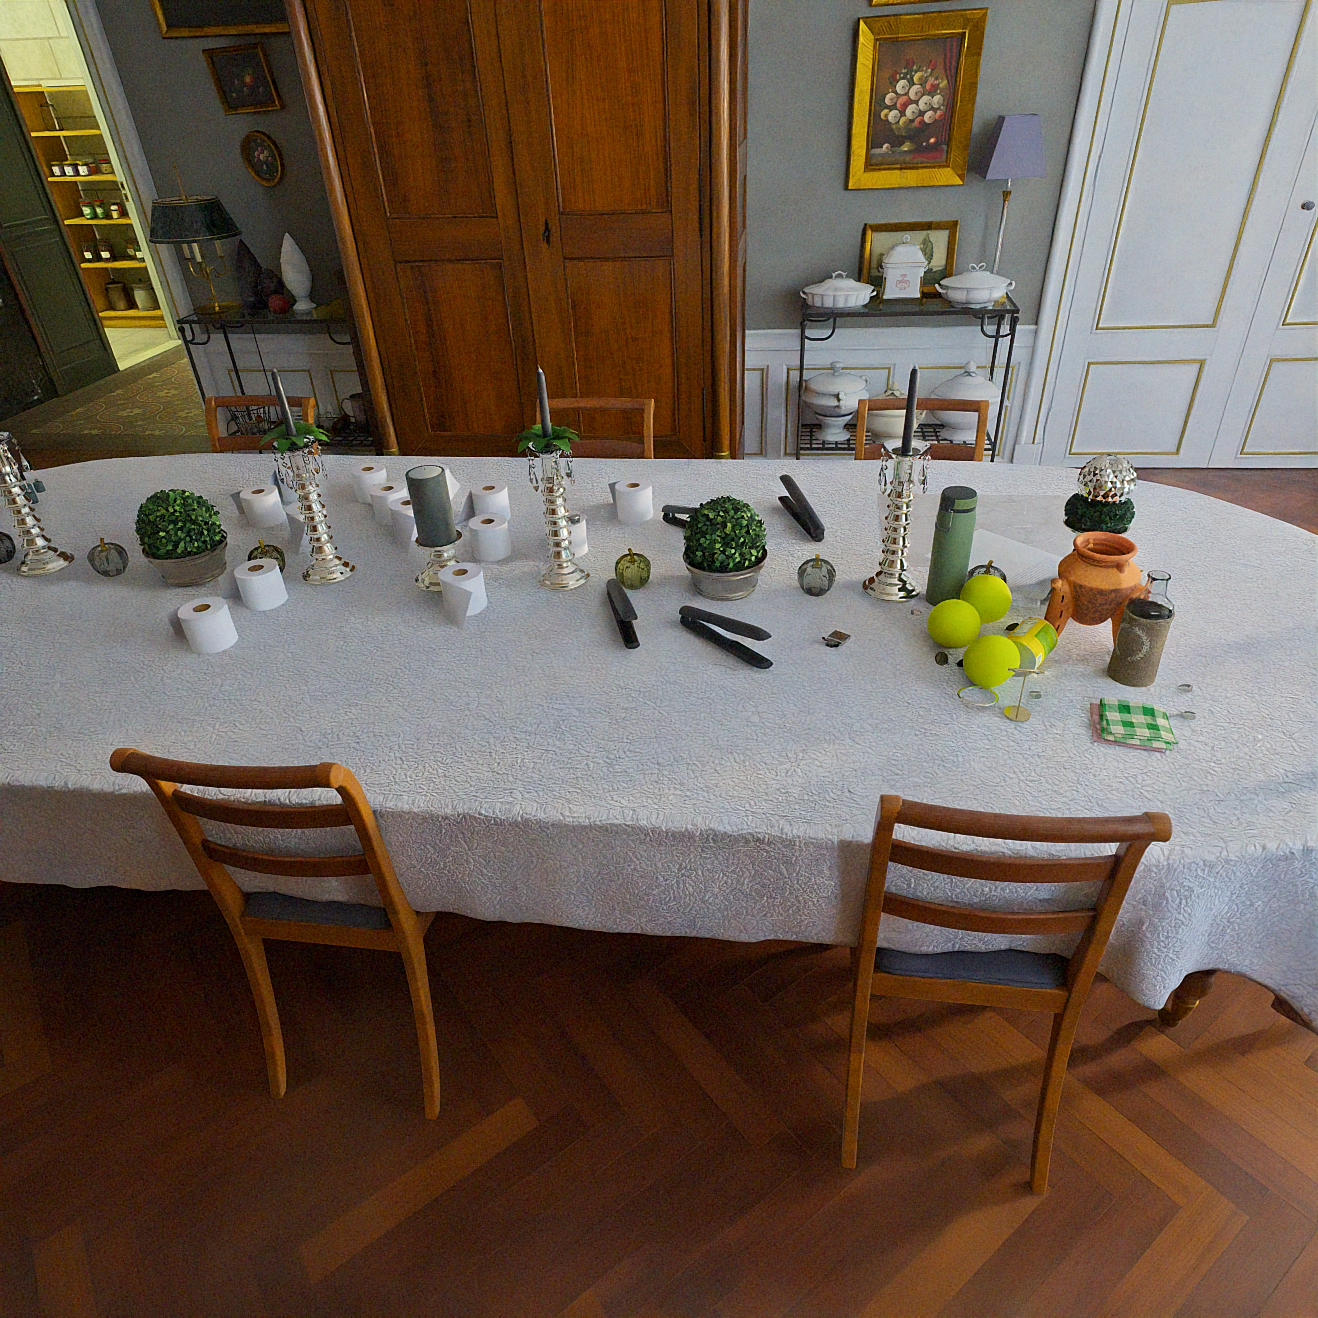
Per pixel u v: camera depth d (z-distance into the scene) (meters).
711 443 3.948
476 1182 1.705
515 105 3.353
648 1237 1.613
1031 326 4.054
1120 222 3.817
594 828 1.434
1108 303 3.993
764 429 4.497
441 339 3.887
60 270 6.173
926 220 3.913
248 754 1.607
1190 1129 1.731
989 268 3.977
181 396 6.106
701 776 1.499
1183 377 4.106
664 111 3.304
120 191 7.607
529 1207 1.664
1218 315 3.952
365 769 1.556
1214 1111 1.758
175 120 4.148
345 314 3.975
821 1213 1.632
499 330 3.829
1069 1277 1.536
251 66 3.963
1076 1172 1.674
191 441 5.330
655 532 2.298
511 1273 1.577
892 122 3.728
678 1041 1.925
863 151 3.786
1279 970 1.495
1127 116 3.626
